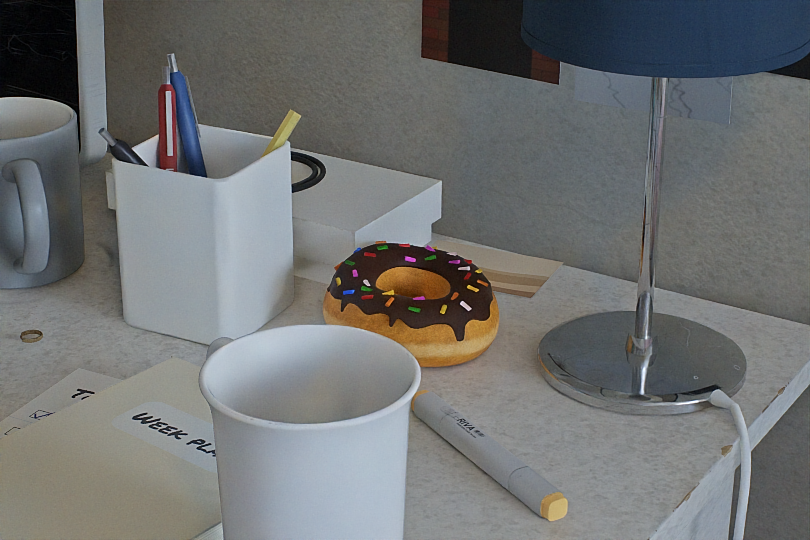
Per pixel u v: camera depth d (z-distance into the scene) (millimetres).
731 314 924
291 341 624
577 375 833
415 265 904
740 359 853
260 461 568
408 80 1025
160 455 745
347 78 1051
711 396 818
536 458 775
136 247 879
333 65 1054
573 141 974
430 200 1001
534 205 1005
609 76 943
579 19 734
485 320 855
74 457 744
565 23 741
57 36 1004
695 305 935
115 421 775
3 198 922
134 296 893
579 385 826
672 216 955
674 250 962
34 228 894
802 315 931
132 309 897
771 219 920
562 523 723
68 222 952
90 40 998
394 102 1037
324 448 561
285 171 893
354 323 857
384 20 1019
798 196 906
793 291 928
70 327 906
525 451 781
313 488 568
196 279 868
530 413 816
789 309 934
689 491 748
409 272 903
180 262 869
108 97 1177
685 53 721
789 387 850
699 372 836
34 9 1008
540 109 979
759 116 902
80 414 782
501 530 718
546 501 719
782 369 861
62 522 694
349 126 1064
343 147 1073
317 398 632
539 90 975
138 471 732
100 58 1009
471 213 1034
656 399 812
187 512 701
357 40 1036
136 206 869
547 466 768
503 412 817
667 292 952
